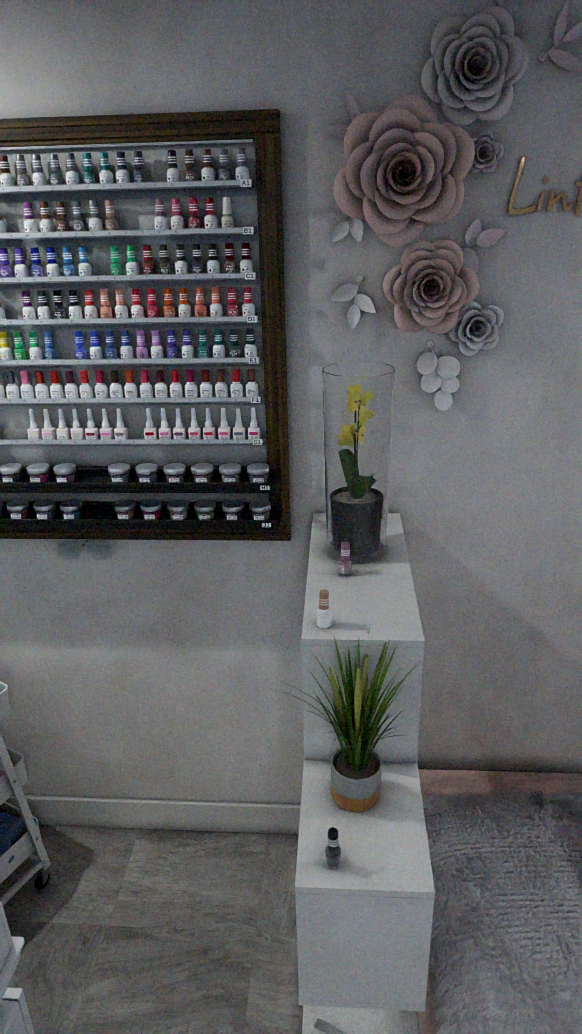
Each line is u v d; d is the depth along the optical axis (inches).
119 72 56.44
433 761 82.54
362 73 55.38
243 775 85.31
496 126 56.24
